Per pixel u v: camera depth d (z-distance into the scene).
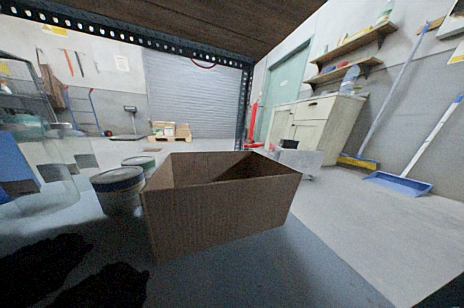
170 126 2.321
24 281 0.143
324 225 0.477
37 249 0.170
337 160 1.291
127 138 2.040
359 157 1.078
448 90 0.725
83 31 0.316
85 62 1.994
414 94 0.835
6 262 0.154
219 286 0.159
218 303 0.144
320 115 1.053
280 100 2.218
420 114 0.816
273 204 0.221
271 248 0.212
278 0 0.238
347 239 0.421
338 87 1.262
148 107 2.507
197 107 2.771
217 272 0.173
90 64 2.021
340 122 1.072
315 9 0.252
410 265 0.348
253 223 0.223
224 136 3.247
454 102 0.691
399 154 0.904
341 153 1.255
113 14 0.291
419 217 0.554
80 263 0.176
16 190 0.220
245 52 0.414
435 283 0.309
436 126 0.745
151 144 1.908
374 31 0.915
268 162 0.307
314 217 0.518
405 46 0.864
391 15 0.919
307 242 0.227
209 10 0.267
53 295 0.143
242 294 0.152
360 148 1.070
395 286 0.299
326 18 1.351
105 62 2.068
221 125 3.108
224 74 2.726
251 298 0.149
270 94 2.489
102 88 2.176
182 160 0.328
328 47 1.341
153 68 2.283
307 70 1.588
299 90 1.713
